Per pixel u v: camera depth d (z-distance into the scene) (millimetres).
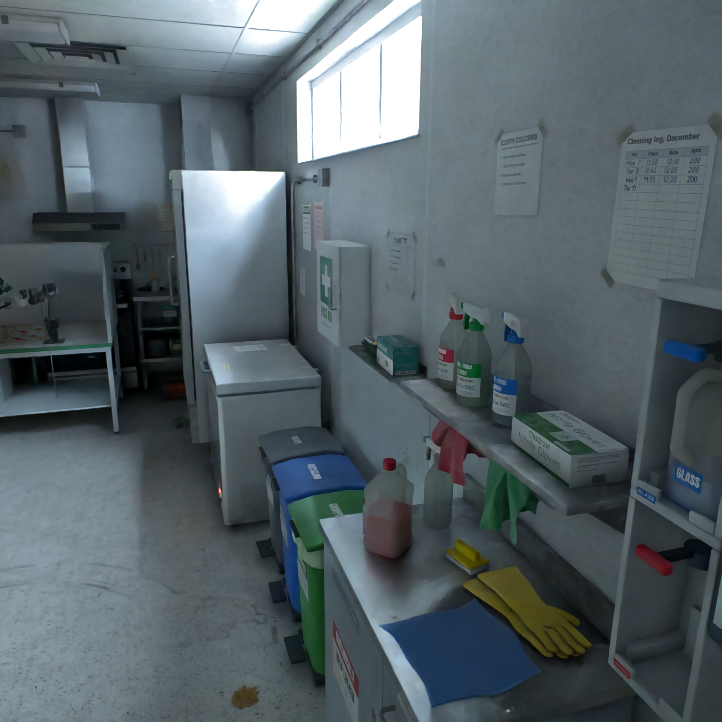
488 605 1388
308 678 2348
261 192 3978
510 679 1173
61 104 5357
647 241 1115
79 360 5542
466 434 1348
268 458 2869
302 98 3719
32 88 4576
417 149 2069
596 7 1202
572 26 1274
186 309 4016
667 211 1066
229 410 3195
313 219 3538
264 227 4039
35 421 5002
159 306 6255
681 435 873
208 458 4316
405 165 2178
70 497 3746
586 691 1147
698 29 984
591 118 1239
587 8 1227
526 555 1562
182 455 4363
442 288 1962
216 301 4061
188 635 2574
